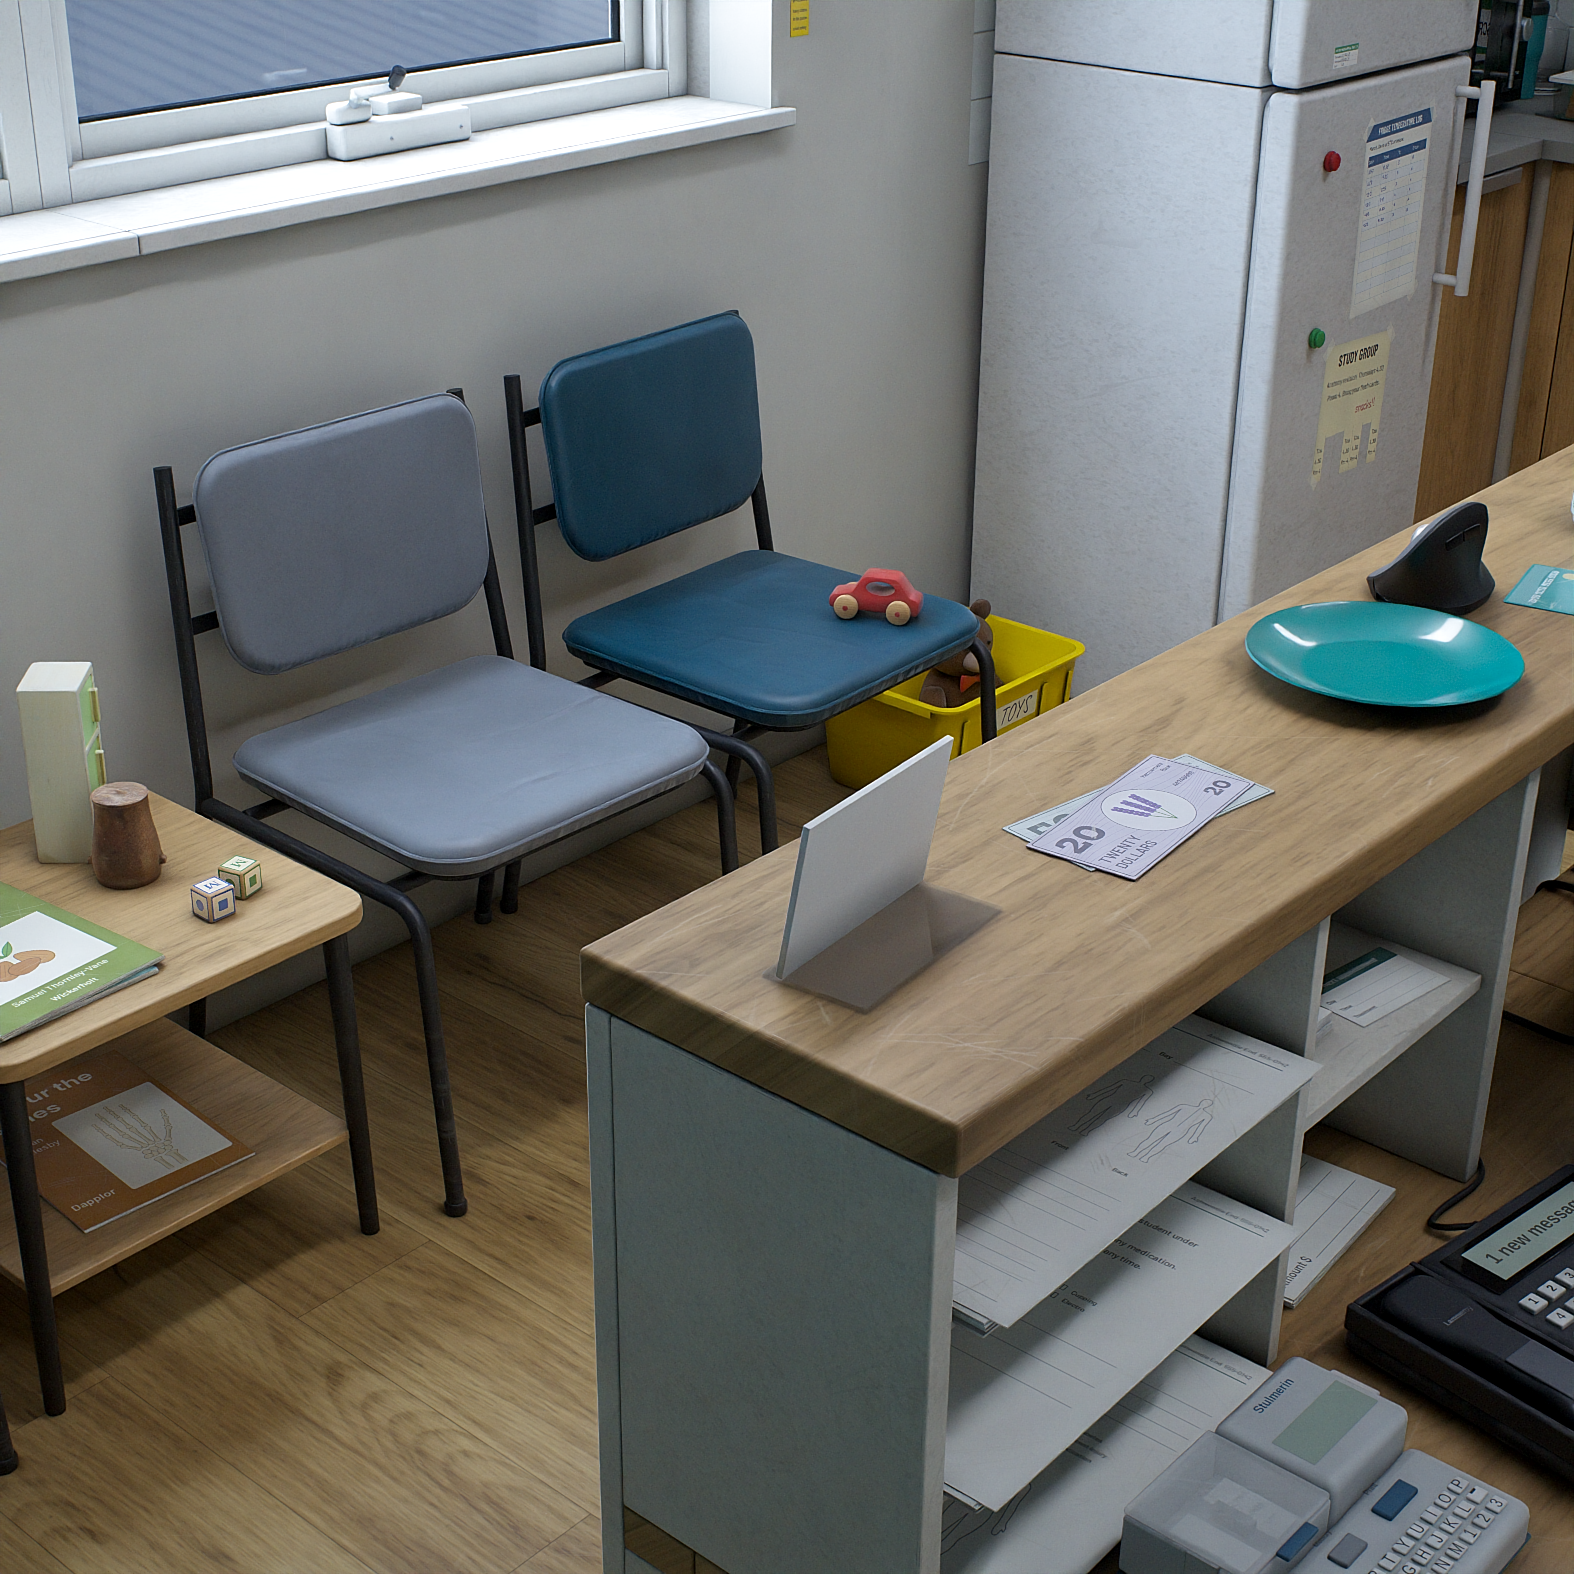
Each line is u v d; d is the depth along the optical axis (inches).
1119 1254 52.48
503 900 135.87
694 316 136.62
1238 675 58.81
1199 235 143.02
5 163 108.63
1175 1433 53.35
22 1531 91.32
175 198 113.00
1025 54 147.08
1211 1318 56.44
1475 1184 62.30
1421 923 60.88
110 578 111.58
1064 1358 49.27
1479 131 149.76
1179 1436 53.26
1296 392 145.74
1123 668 157.22
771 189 138.42
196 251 109.91
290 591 112.59
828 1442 45.99
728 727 149.98
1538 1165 63.40
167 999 94.50
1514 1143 64.33
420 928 104.63
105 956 96.23
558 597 134.88
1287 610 60.97
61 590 109.73
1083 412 152.77
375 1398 98.50
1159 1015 45.36
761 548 140.62
